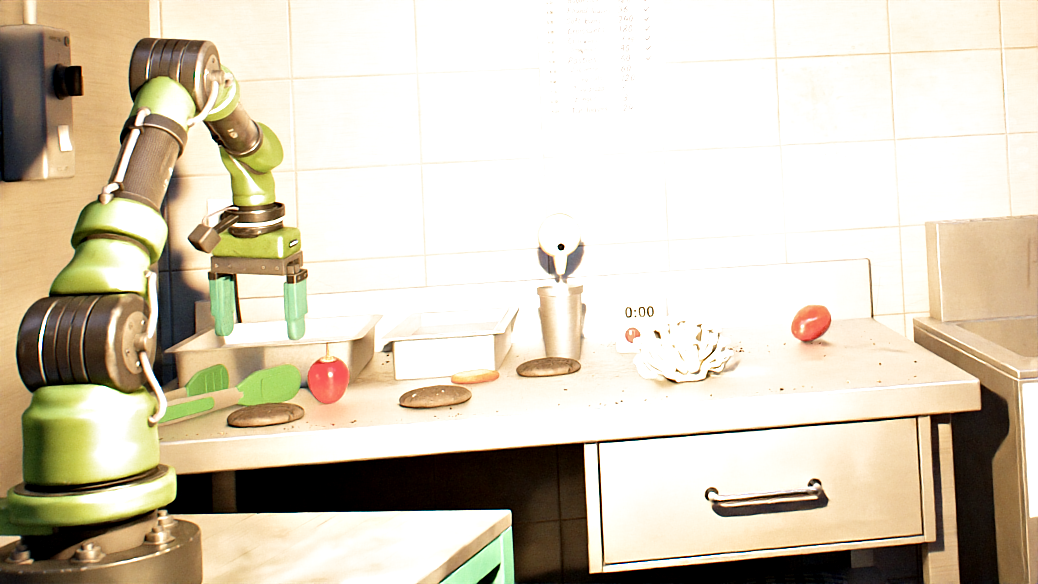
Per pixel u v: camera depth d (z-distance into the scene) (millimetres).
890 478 1873
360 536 1447
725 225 2544
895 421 1877
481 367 2127
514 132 2498
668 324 2008
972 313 2454
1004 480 2014
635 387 1951
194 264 2413
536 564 2474
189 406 1843
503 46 2501
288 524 1509
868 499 1868
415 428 1778
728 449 1845
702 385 1940
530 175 2499
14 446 1717
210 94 1504
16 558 1239
